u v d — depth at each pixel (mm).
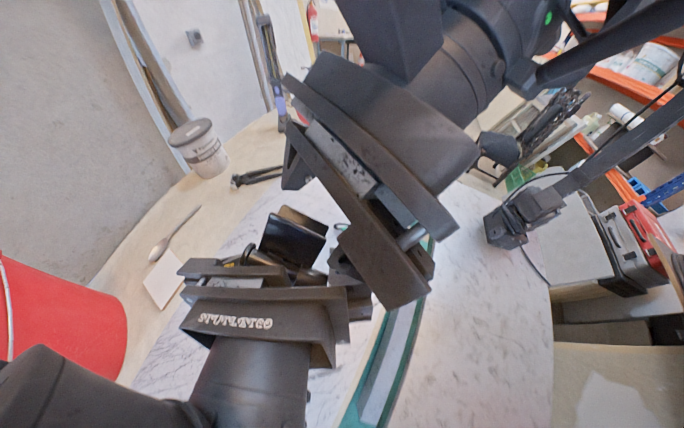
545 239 766
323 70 58
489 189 1384
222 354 53
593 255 453
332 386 191
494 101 2012
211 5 491
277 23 763
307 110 71
